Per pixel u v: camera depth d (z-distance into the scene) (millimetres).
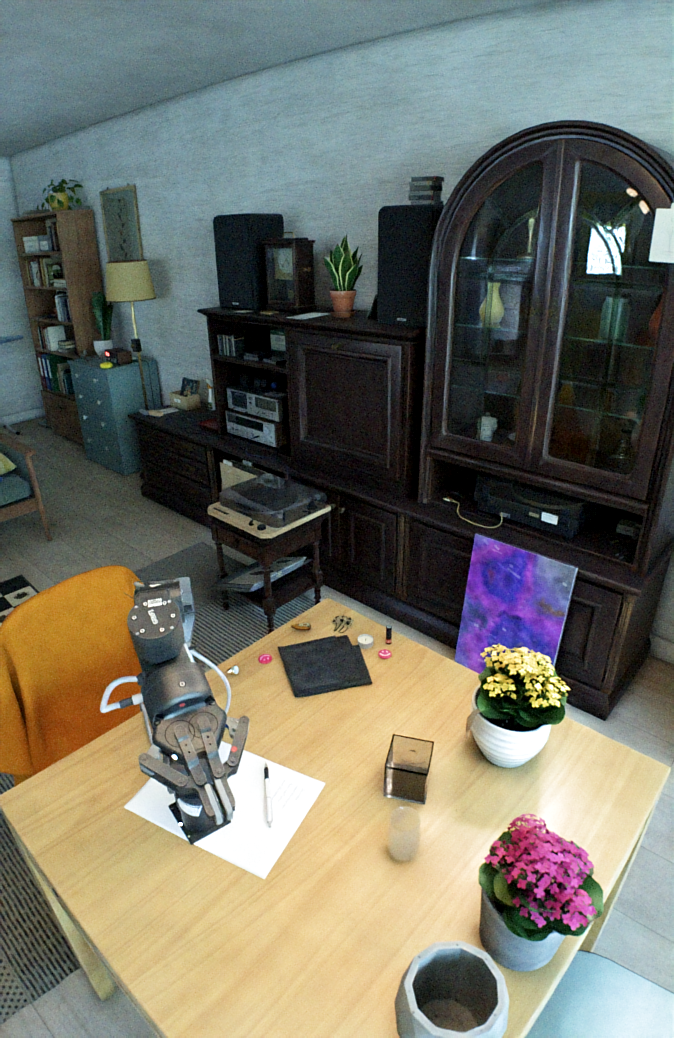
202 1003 732
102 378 4211
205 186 3437
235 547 2575
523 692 1025
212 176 3369
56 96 3080
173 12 1987
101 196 4188
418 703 1256
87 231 4358
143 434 3897
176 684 649
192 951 798
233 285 3044
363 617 1538
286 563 2698
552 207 1800
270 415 3114
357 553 2849
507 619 2266
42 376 5245
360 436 2658
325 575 3037
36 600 1515
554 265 1861
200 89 3195
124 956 786
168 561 3298
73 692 1593
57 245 4349
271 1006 731
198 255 3688
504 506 2331
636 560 2019
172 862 928
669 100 1793
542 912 674
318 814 1014
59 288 4497
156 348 4363
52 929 1484
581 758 1110
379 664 1371
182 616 749
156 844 958
